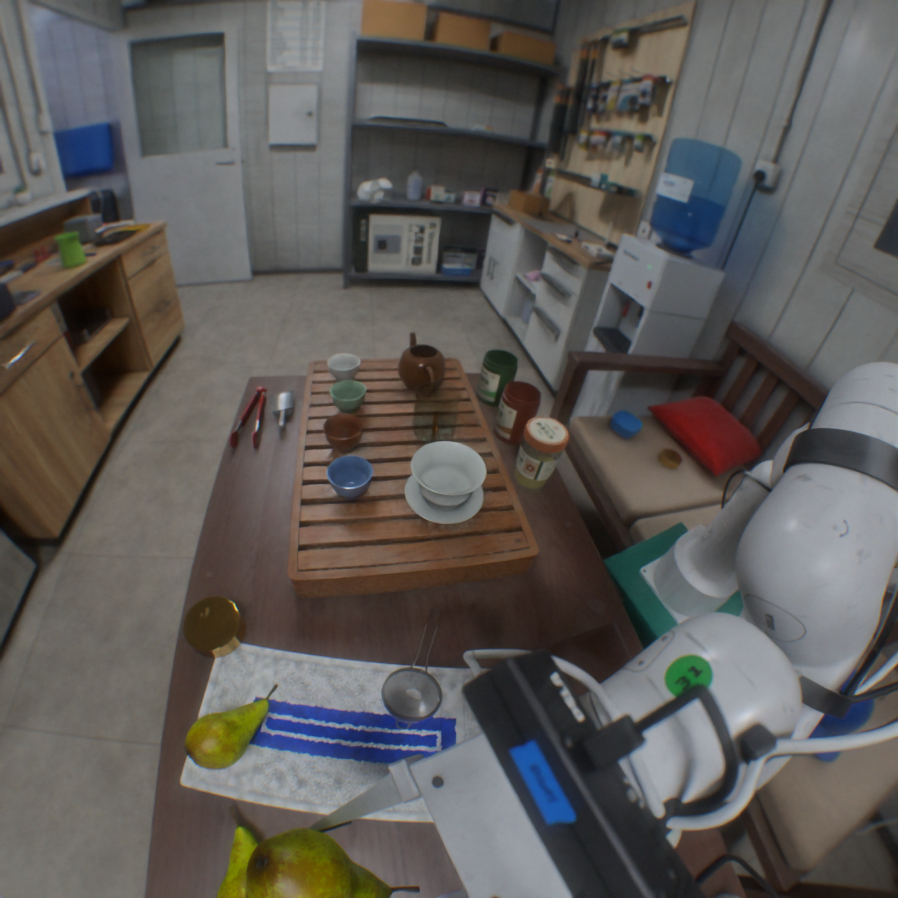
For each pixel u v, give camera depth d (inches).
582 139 78.02
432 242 116.53
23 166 47.56
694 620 6.21
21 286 39.53
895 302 27.66
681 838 10.66
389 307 110.47
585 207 87.11
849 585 4.80
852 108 26.69
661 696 5.19
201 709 13.22
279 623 17.23
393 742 13.69
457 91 96.55
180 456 58.44
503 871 4.74
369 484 20.64
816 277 36.87
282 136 94.56
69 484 43.46
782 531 5.90
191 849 9.04
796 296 40.20
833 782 17.74
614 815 3.26
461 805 5.75
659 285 49.05
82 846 18.90
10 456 32.50
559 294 73.81
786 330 42.44
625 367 48.64
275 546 20.53
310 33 78.08
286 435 27.45
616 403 62.82
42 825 18.90
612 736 3.89
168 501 51.37
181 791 10.57
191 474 55.99
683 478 44.44
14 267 45.78
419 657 16.97
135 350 66.32
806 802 17.03
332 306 107.70
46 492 38.48
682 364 51.02
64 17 56.19
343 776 12.32
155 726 29.22
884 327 29.36
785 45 31.33
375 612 18.49
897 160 24.03
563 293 69.70
